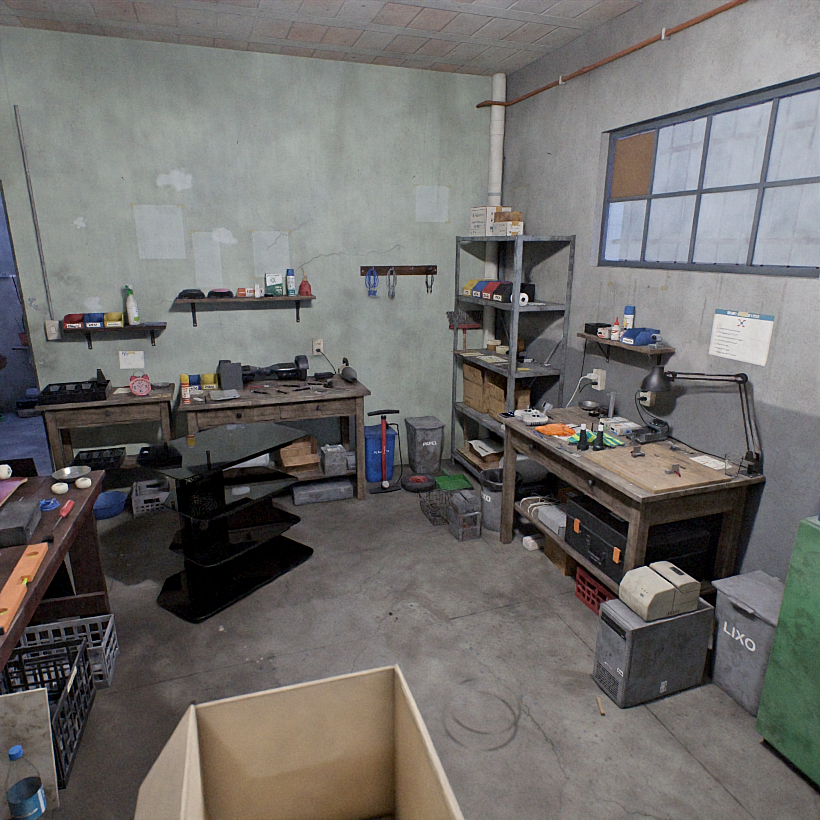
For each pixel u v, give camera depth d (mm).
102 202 3547
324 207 3986
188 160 3639
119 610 2841
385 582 3081
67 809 1843
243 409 3627
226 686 2355
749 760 2023
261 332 4073
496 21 3098
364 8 2931
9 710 1791
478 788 1917
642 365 3087
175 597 2879
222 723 914
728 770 1984
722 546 2571
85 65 3338
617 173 3231
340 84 3811
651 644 2194
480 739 2106
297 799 999
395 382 4514
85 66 3339
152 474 4088
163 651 2557
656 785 1929
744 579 2314
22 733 1804
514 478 3367
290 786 987
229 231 3828
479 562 3277
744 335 2485
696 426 2778
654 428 2915
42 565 1724
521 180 4053
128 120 3478
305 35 3313
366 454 4294
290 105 3746
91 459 3713
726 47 2440
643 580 2221
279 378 4007
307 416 3783
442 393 4677
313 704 953
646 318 3027
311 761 984
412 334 4453
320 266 4085
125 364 3837
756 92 2371
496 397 4058
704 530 2605
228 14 3012
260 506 3333
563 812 1836
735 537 2540
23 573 1642
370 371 4421
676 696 2309
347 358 4333
